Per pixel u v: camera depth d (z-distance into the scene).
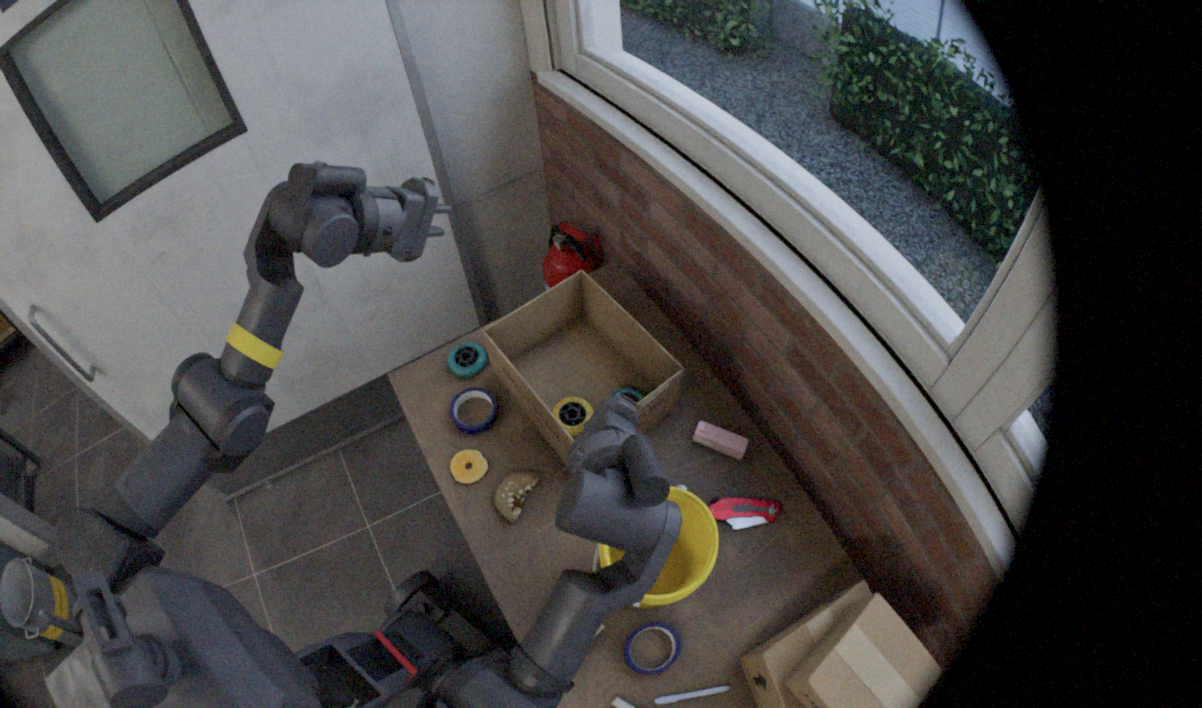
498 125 1.408
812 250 0.726
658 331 1.132
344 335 1.624
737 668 0.688
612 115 1.051
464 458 1.038
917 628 0.605
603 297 1.047
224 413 0.594
